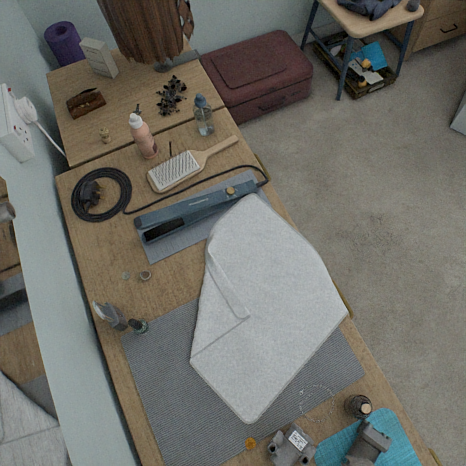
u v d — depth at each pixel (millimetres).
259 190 878
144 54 907
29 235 636
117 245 799
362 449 596
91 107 969
